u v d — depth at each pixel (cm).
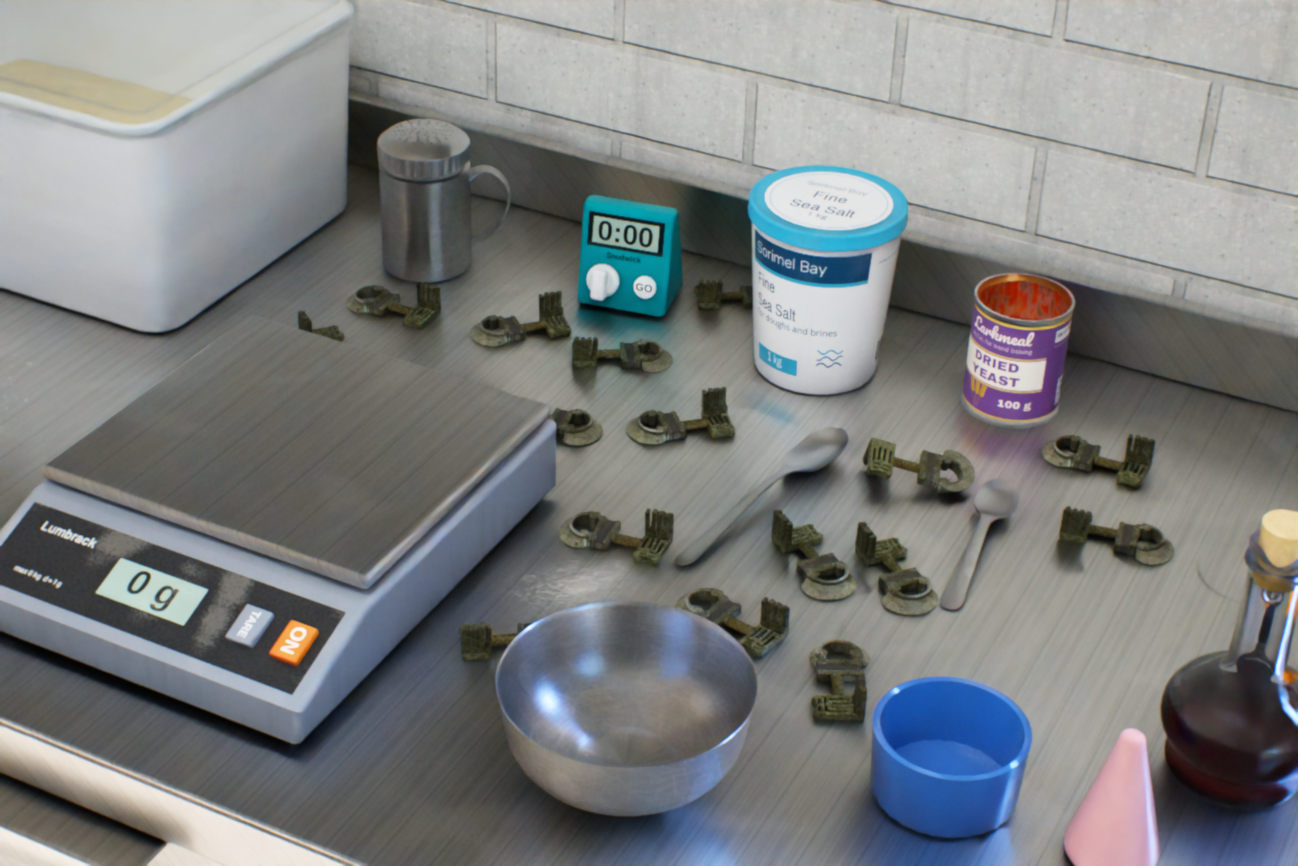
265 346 141.9
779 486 142.6
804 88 159.7
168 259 153.2
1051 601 133.0
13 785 123.6
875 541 134.4
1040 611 132.1
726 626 129.9
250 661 119.9
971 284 159.2
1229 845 115.4
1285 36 141.4
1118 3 145.5
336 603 121.7
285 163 163.0
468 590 132.1
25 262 158.2
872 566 135.4
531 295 163.0
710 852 113.7
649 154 168.8
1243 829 116.4
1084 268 156.2
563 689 121.5
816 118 160.4
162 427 133.4
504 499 133.7
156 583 124.1
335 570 122.0
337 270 165.3
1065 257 156.5
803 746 121.0
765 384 153.3
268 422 134.3
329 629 120.6
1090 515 136.9
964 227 159.1
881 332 152.3
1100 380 155.2
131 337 156.0
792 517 139.6
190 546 125.6
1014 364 146.8
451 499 128.2
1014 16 149.4
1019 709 117.1
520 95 171.7
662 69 164.5
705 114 164.7
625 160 169.2
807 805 117.0
